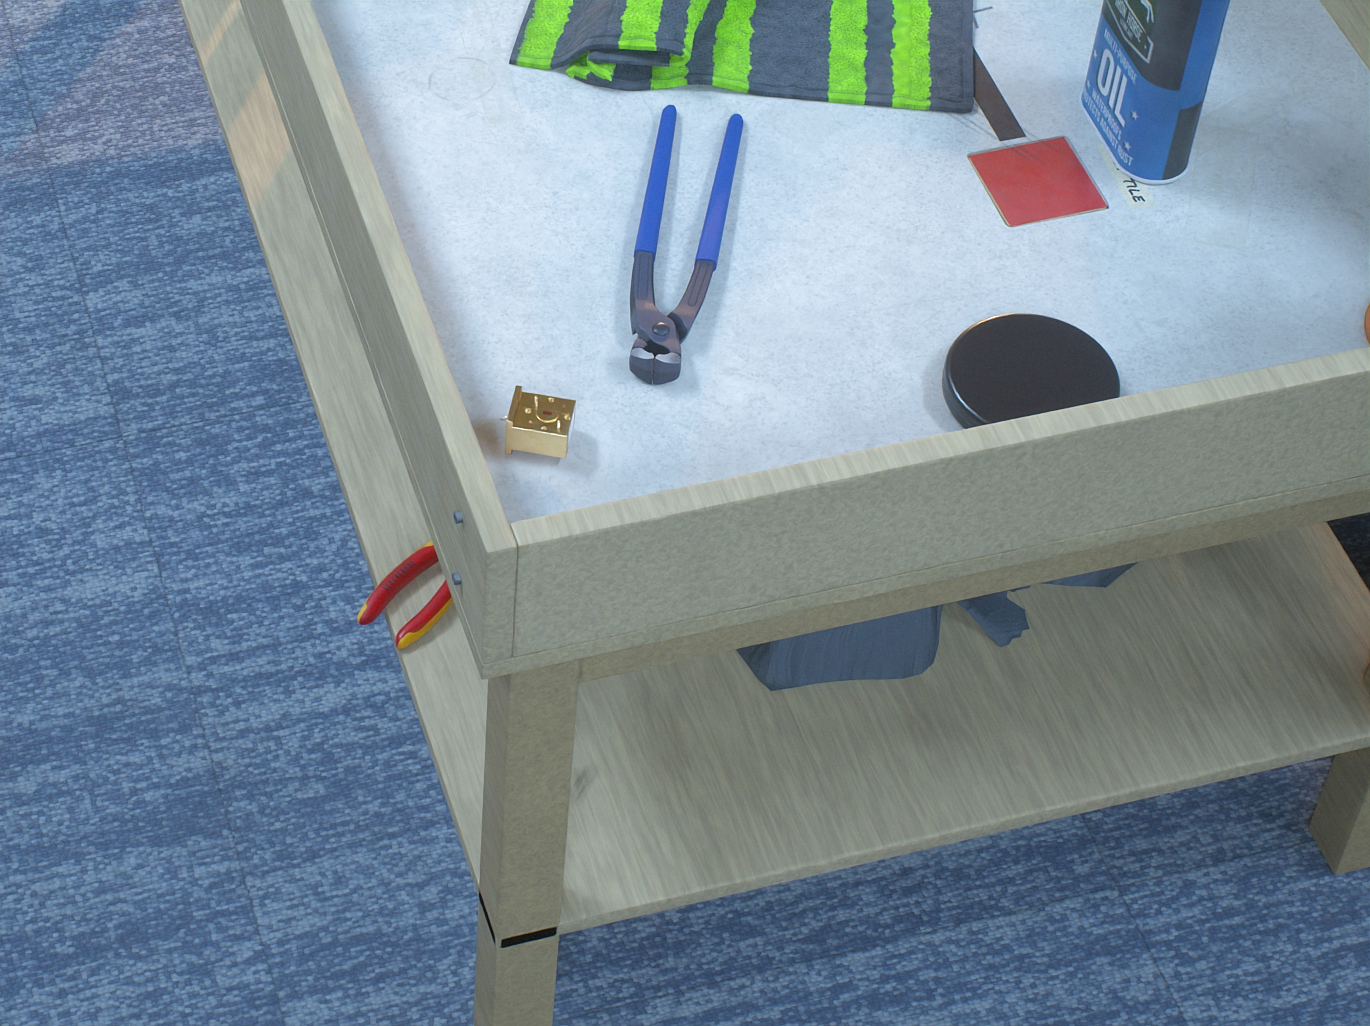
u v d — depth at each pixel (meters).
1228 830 2.330
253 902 2.267
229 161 2.801
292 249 2.474
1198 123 2.098
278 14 2.044
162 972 2.225
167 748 2.359
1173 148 2.035
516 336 1.949
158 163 2.797
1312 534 2.296
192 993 2.214
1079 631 2.229
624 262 1.996
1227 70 2.136
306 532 2.507
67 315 2.666
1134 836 2.325
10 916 2.254
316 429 2.583
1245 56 2.146
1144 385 1.933
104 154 2.804
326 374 2.382
